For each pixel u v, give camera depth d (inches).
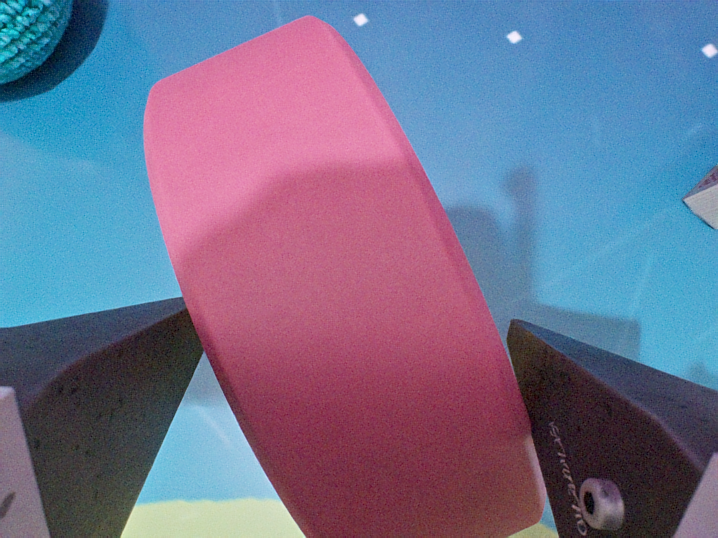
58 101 7.54
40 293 7.08
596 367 2.81
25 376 1.99
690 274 6.57
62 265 7.12
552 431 3.12
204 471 6.55
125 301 6.98
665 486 1.97
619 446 2.33
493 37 7.27
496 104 7.10
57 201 7.28
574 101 7.04
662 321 6.50
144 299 6.97
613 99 7.01
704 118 6.89
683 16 7.14
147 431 2.96
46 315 7.02
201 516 6.47
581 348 3.27
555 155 6.93
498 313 6.64
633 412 2.24
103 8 7.74
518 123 7.04
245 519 6.43
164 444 6.64
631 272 6.62
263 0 7.59
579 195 6.83
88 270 7.09
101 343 2.43
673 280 6.57
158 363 3.04
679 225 6.68
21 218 7.27
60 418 2.06
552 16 7.26
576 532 2.68
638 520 2.13
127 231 7.14
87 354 2.25
